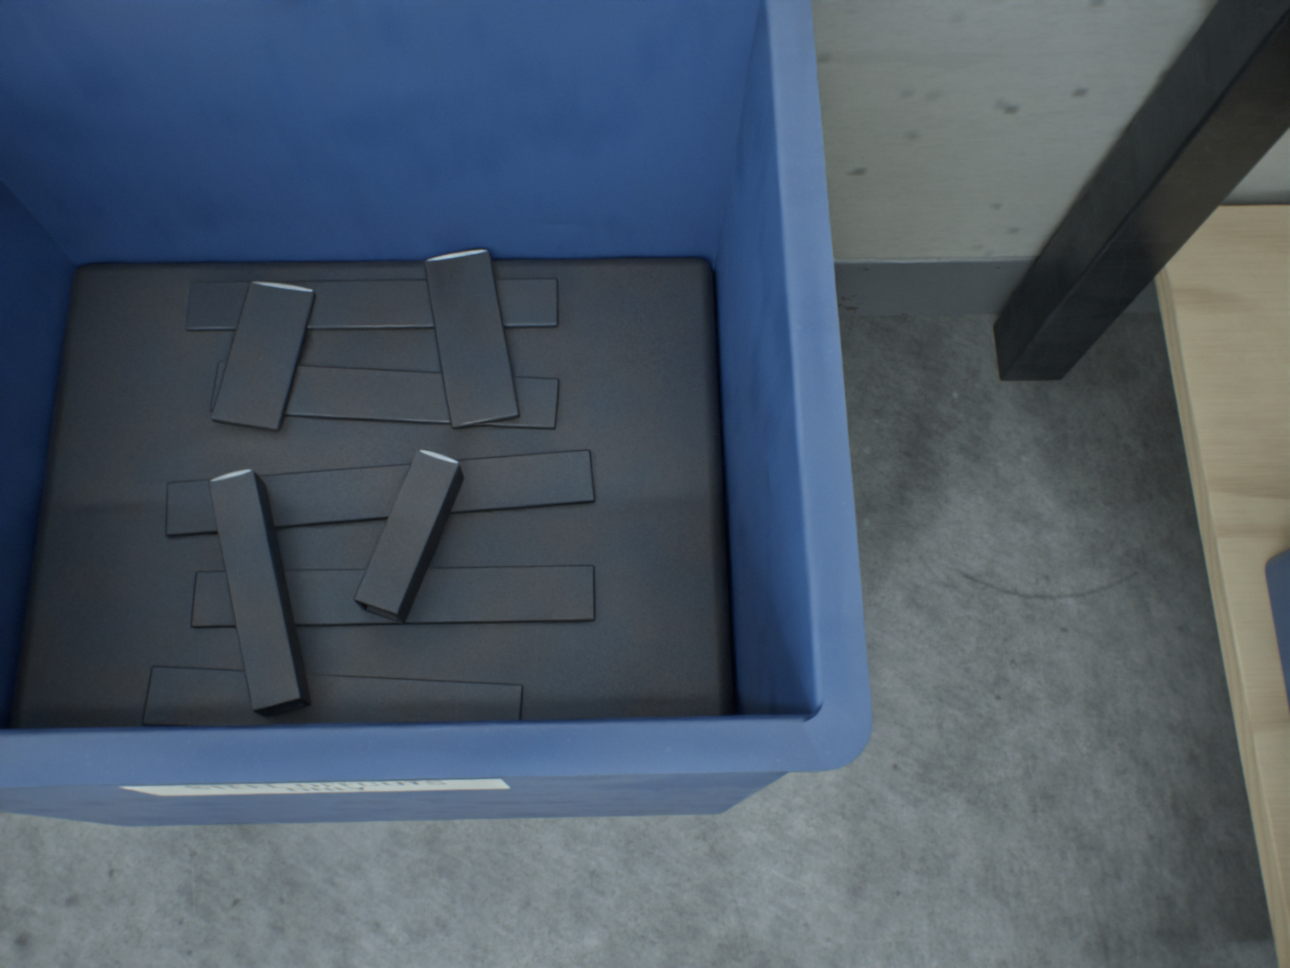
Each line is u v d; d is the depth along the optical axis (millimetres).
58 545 650
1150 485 887
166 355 687
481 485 661
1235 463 702
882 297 897
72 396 677
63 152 610
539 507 662
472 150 617
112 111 579
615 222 687
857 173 745
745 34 537
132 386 680
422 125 595
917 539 870
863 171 743
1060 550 870
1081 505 881
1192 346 726
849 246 831
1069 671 841
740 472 618
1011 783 816
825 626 419
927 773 817
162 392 679
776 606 497
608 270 710
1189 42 612
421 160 624
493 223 685
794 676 453
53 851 790
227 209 665
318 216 674
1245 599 676
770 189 497
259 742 403
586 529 659
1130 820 810
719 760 404
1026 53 640
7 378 635
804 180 477
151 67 549
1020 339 863
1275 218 755
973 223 806
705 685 633
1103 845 804
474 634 639
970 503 880
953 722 828
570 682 632
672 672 634
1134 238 708
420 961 773
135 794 536
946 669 840
